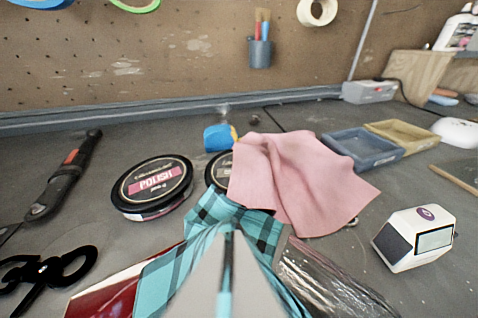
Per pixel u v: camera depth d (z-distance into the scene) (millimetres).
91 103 457
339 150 362
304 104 698
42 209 229
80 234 218
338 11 577
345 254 202
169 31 439
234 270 62
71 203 259
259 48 459
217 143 377
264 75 598
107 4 395
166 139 433
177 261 168
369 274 185
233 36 499
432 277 183
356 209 251
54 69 397
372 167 334
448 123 466
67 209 250
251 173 277
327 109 649
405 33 738
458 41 612
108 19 388
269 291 53
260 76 594
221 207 224
